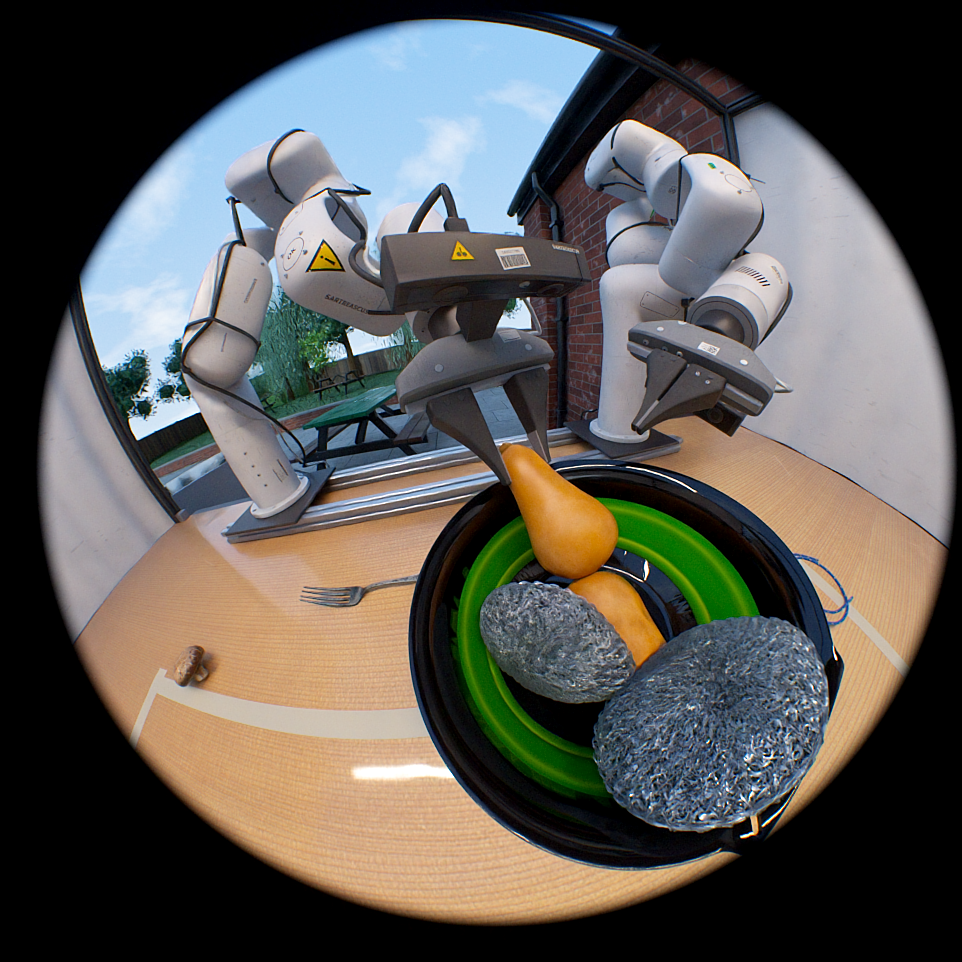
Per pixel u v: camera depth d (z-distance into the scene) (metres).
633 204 0.245
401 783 0.072
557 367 2.040
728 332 0.123
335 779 0.065
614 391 0.360
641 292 0.255
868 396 0.150
